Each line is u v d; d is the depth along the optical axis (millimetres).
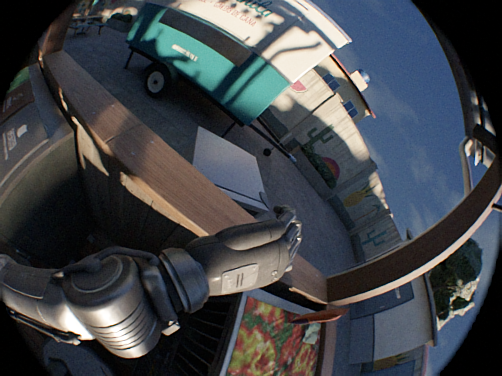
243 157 972
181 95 2482
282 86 1665
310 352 358
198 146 719
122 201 419
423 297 1315
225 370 196
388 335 1531
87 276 55
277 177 3447
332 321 520
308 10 741
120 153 275
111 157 269
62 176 268
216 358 248
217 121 2870
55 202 267
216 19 1033
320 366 325
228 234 142
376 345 1595
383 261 463
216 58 1507
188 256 121
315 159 4781
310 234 3242
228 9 902
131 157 294
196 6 834
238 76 1671
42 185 171
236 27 1124
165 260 110
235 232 145
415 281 1833
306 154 4805
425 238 311
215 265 126
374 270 479
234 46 1340
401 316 1595
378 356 1274
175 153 401
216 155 784
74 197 395
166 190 330
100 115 254
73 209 416
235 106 1991
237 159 908
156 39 1218
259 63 1495
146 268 93
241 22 1059
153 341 73
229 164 824
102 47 1257
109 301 51
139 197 369
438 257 215
